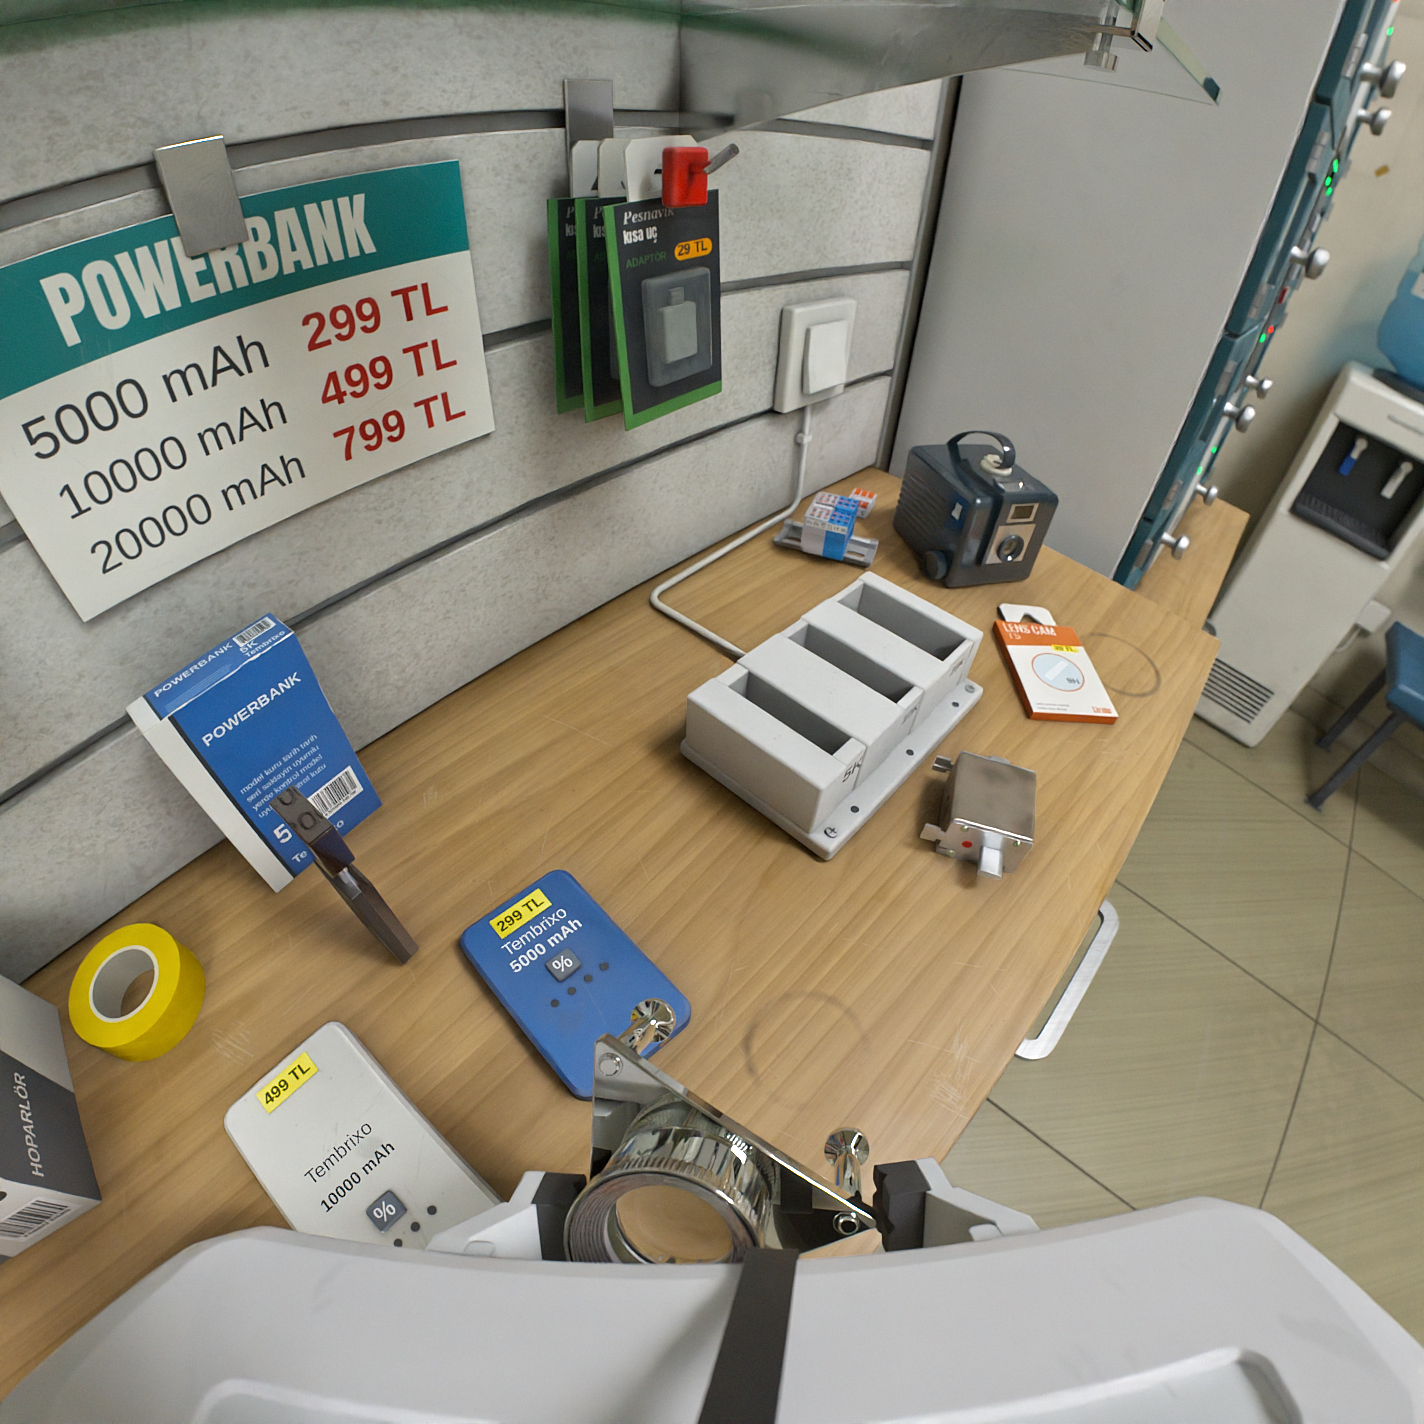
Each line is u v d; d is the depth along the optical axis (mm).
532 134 235
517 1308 86
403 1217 209
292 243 196
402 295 240
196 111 148
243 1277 84
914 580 508
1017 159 412
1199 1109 1007
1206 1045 1087
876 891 329
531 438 341
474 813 351
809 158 347
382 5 162
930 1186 131
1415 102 773
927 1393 67
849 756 322
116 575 215
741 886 329
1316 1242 824
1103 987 1177
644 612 467
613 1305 88
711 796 365
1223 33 269
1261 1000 1142
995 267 481
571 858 336
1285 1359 57
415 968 292
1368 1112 964
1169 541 711
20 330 146
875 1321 82
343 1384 67
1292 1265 73
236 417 220
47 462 175
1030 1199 928
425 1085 257
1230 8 257
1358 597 1203
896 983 297
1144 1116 1007
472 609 380
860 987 295
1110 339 454
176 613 248
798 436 513
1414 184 866
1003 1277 88
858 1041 278
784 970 300
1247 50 267
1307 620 1320
